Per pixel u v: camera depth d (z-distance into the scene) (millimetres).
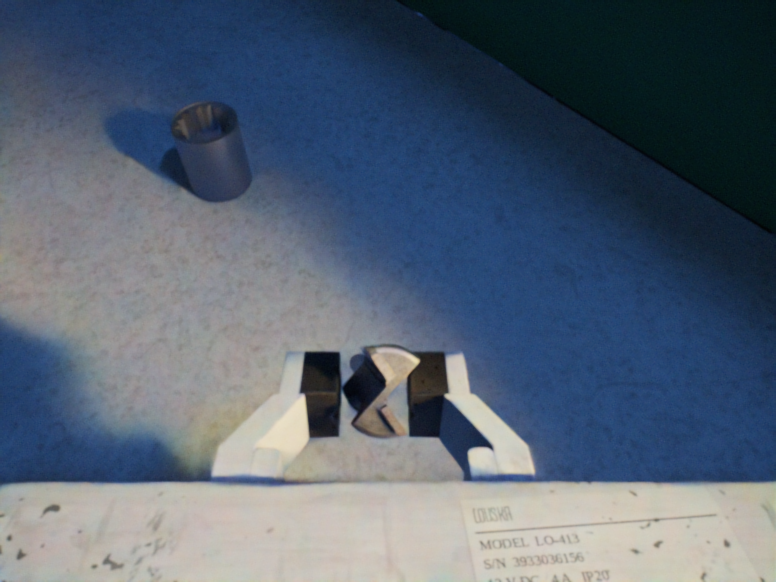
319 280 341
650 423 292
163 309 330
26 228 364
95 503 111
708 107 349
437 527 108
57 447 285
